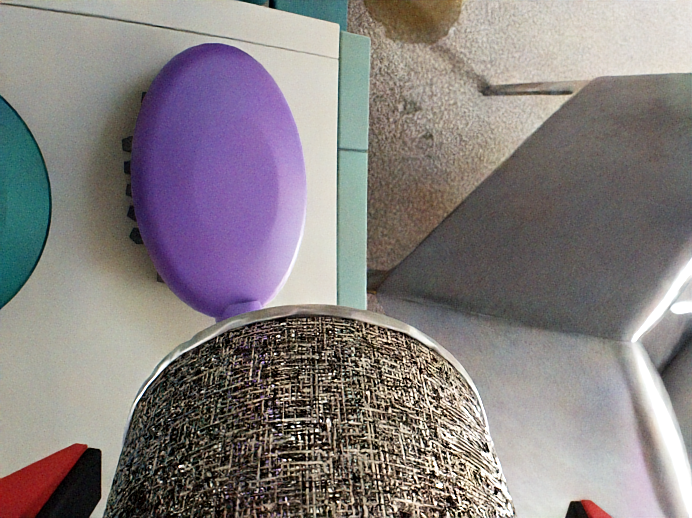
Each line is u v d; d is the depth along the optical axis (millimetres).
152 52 232
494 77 1522
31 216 204
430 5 1328
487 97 1517
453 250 991
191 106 219
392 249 1378
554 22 1655
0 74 193
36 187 204
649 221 895
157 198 217
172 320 259
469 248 980
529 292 856
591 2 1763
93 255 230
